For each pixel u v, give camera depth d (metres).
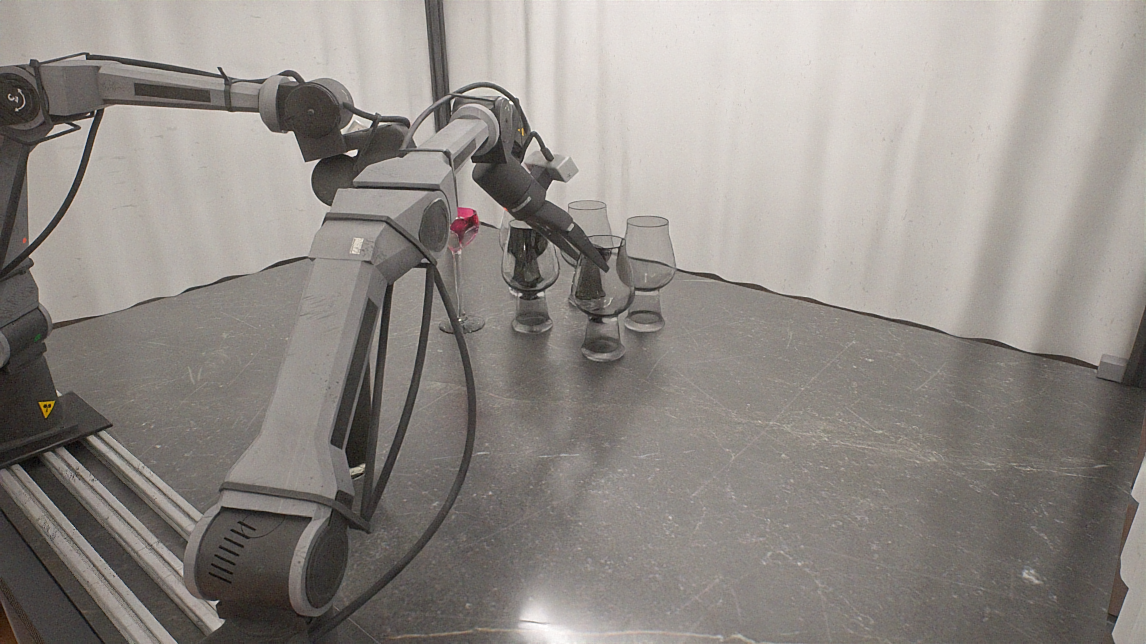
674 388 0.986
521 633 0.600
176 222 1.333
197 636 0.602
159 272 1.319
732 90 1.272
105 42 1.171
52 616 0.628
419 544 0.519
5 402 0.815
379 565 0.677
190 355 1.103
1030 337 1.070
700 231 1.391
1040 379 0.997
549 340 1.136
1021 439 0.859
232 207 1.395
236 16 1.336
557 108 1.521
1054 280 1.028
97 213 1.216
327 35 1.475
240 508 0.467
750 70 1.227
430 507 0.755
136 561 0.683
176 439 0.883
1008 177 1.026
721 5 1.230
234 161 1.372
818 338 1.130
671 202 1.415
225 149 1.356
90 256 1.223
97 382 1.025
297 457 0.476
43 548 0.704
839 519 0.729
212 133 1.339
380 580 0.500
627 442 0.864
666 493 0.772
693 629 0.602
